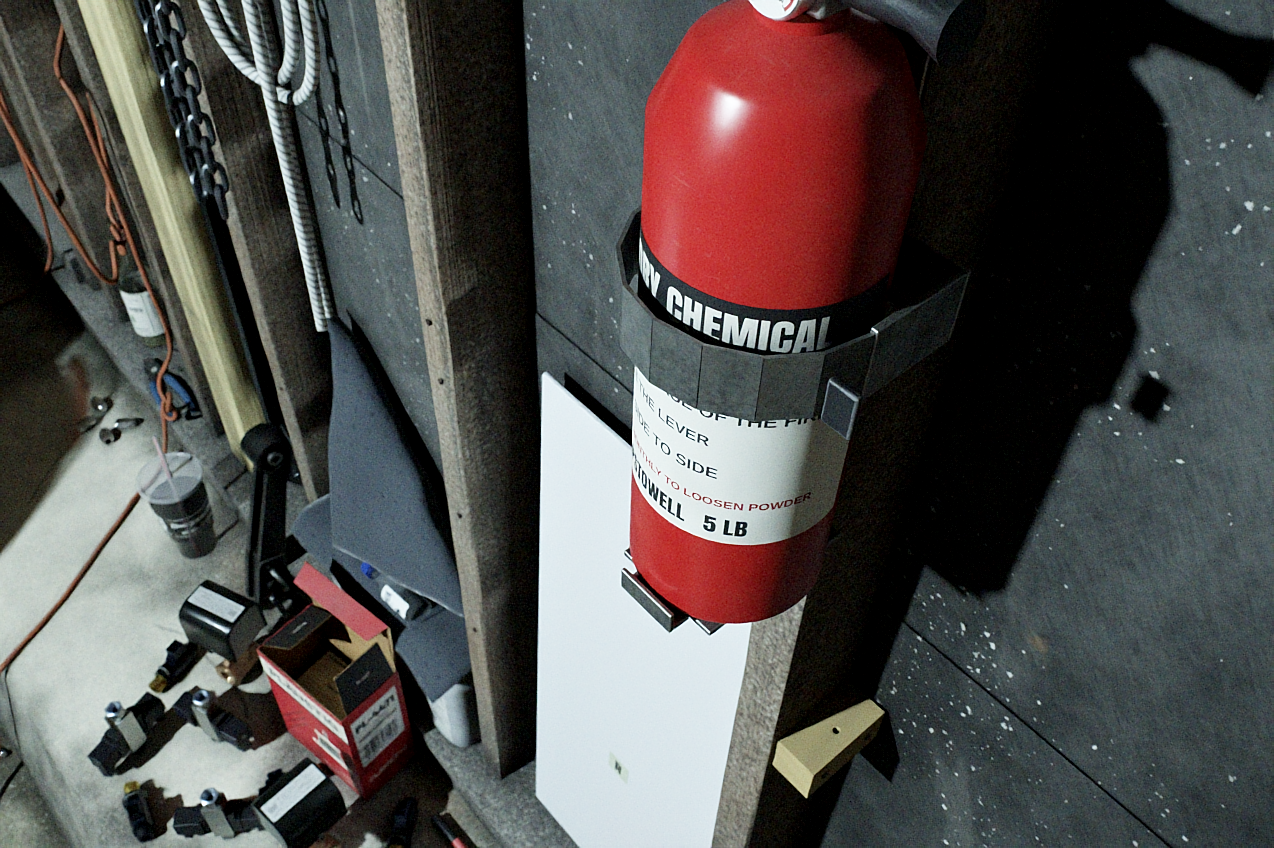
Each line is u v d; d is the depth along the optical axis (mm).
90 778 1662
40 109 1852
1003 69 497
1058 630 703
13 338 2265
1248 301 503
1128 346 563
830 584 742
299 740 1702
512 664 1415
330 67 1125
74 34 1450
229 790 1655
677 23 704
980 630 762
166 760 1683
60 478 2032
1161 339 546
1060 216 556
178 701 1678
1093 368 586
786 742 871
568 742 1390
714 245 435
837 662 859
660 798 1247
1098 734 720
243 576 1903
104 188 2004
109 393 2172
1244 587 578
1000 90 507
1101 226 541
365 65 1061
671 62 436
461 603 1428
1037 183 557
